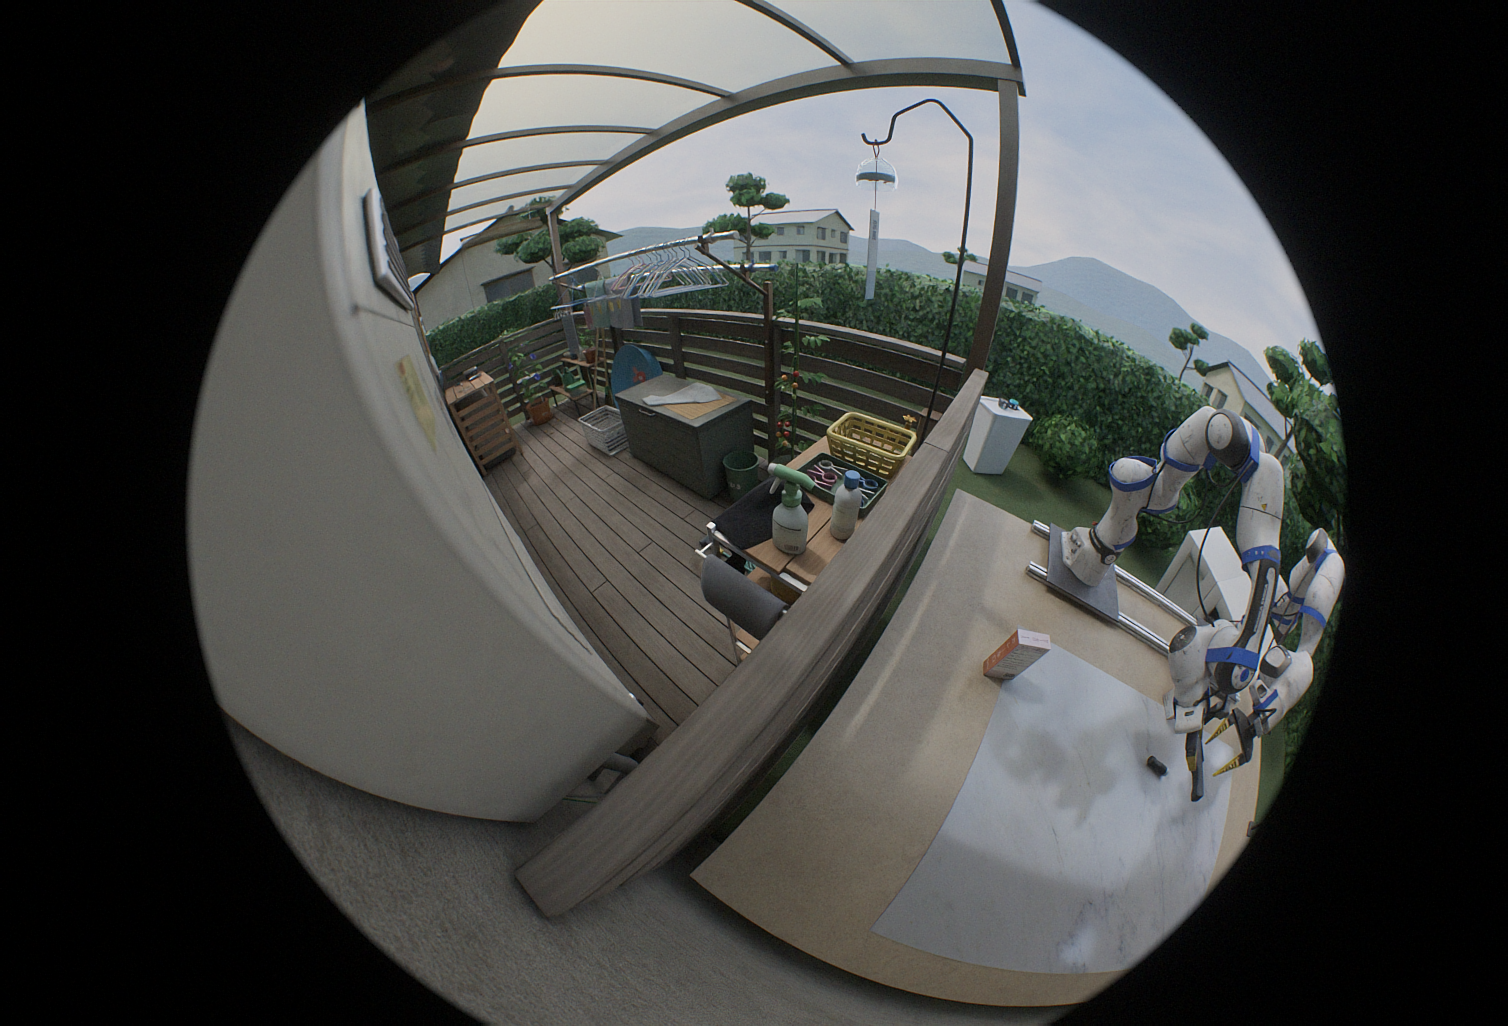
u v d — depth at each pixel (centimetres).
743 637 117.7
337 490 6.1
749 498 80.6
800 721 71.5
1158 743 32.5
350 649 7.2
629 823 20.6
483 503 28.7
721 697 30.6
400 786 9.2
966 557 83.9
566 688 22.4
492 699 16.4
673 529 197.6
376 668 8.7
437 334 443.4
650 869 34.3
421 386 18.0
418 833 8.7
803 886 32.8
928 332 282.1
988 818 36.8
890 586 88.3
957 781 43.8
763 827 41.3
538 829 25.3
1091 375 198.3
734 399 202.4
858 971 18.1
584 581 168.2
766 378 189.4
